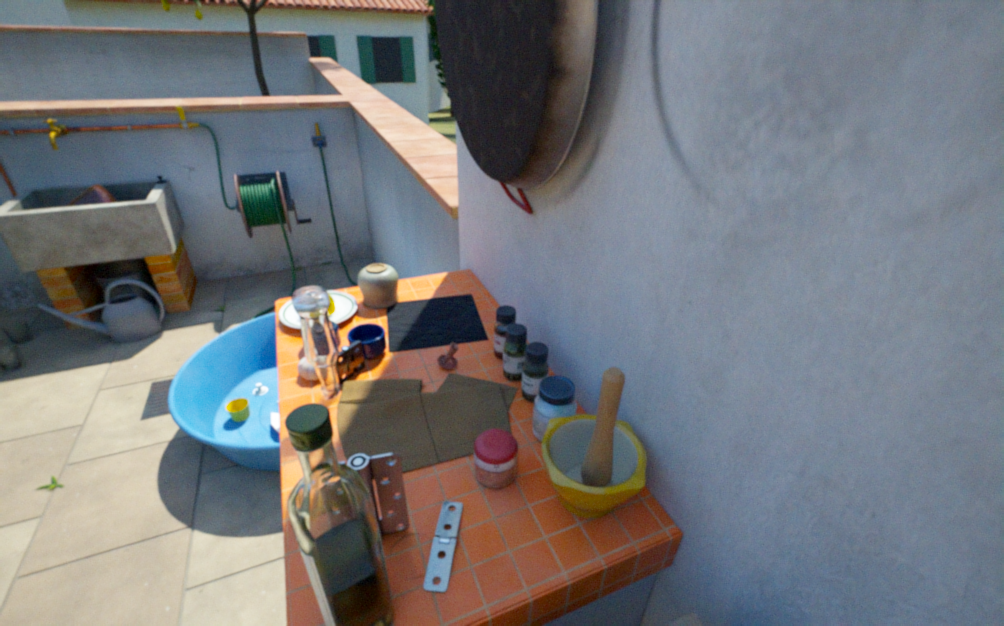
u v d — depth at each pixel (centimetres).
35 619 129.3
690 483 58.5
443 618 51.8
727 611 56.6
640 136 54.9
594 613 66.6
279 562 144.8
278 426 183.9
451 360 89.6
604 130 61.0
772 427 45.5
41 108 227.3
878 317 34.9
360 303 108.4
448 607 52.8
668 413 59.9
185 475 170.9
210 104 252.4
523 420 78.0
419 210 169.0
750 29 39.9
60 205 245.8
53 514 156.2
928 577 35.1
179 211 269.7
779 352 43.2
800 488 43.9
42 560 143.1
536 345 78.6
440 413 77.9
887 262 33.7
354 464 51.7
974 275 29.3
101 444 182.0
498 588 54.7
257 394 204.9
